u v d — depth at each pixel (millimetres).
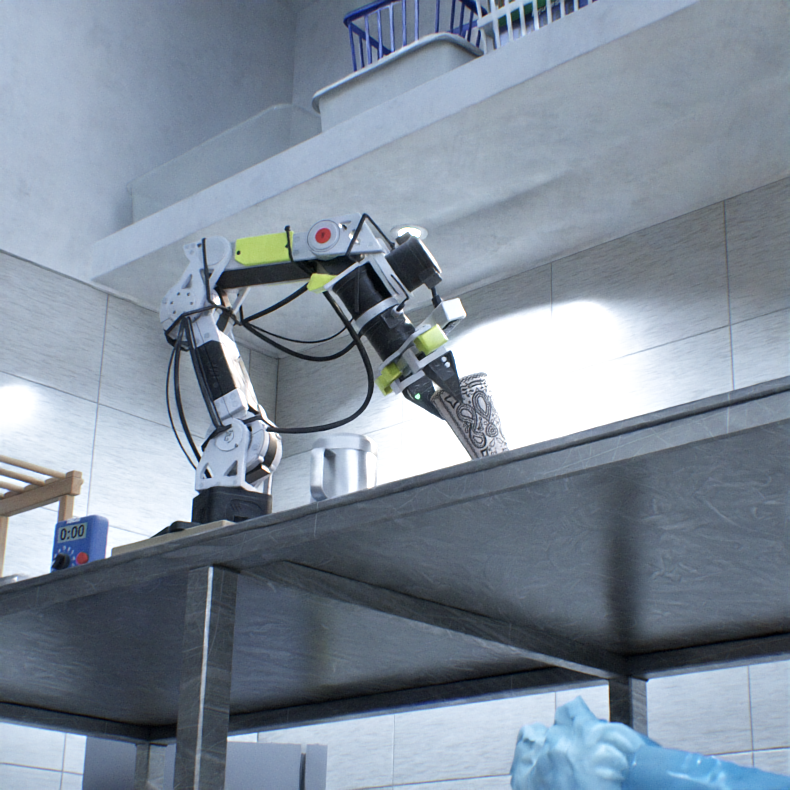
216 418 1917
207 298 1977
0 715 2699
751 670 2983
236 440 1892
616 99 3000
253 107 4363
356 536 1600
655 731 3093
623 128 3097
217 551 1713
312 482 1654
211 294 1993
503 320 3685
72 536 1995
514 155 3206
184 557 1750
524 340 3621
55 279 3752
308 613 2041
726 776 834
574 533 1669
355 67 3396
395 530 1576
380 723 3605
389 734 3577
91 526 1981
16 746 3393
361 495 1580
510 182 3311
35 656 2344
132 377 3852
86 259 3820
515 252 3615
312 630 2132
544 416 3516
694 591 1882
